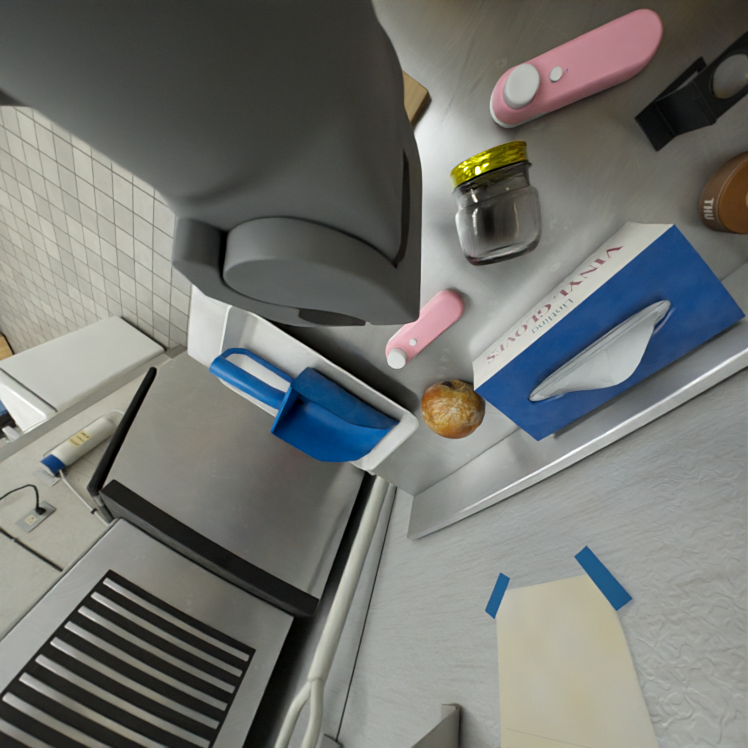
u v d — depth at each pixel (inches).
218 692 19.43
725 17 6.18
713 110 6.41
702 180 8.41
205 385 34.19
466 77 8.82
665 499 8.64
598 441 11.55
